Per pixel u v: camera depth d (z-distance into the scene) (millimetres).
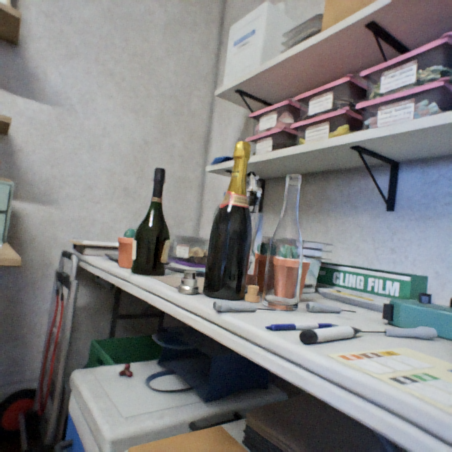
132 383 1013
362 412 331
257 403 1001
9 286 1417
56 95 1492
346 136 896
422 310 578
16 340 1439
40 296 1482
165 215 1799
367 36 977
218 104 1896
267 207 1460
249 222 675
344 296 813
